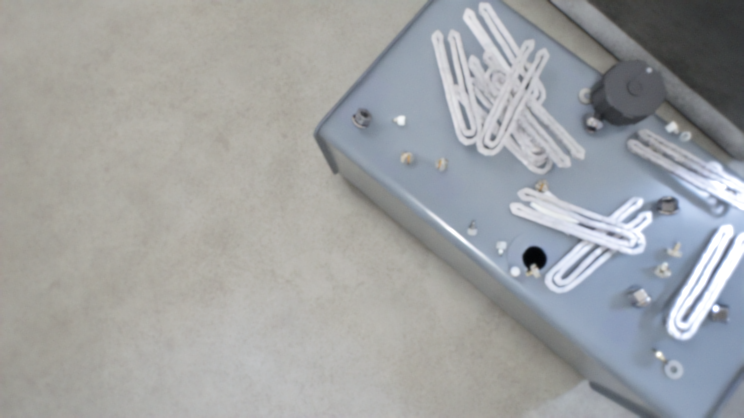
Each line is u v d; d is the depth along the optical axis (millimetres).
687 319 485
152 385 746
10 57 843
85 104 826
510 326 753
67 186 802
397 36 552
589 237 502
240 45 840
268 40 841
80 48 844
